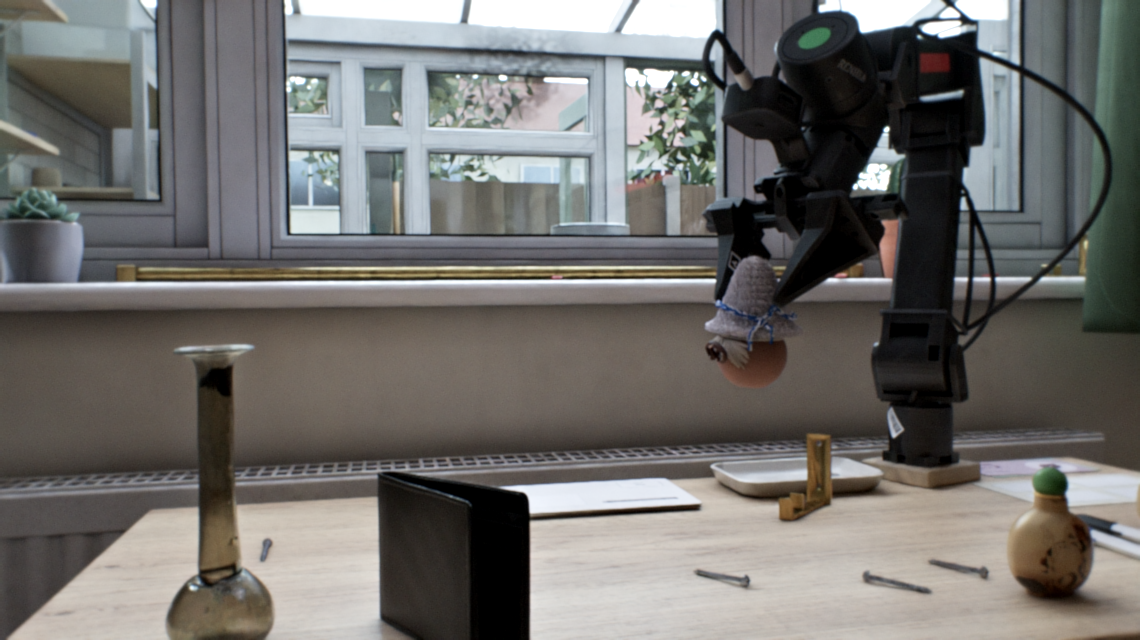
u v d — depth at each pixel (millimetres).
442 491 487
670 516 746
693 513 756
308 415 987
